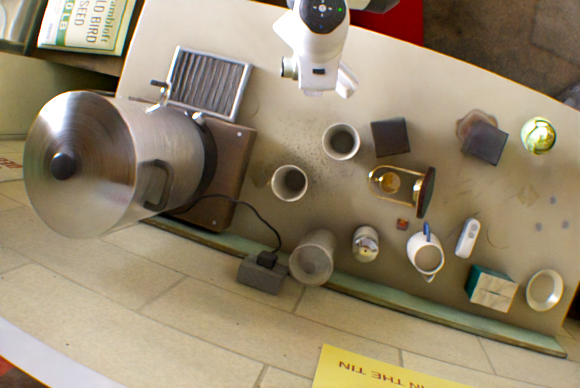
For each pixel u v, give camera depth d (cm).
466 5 179.2
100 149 64.6
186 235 103.8
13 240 70.3
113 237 89.7
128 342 54.9
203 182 98.2
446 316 98.4
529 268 102.9
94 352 49.8
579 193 98.4
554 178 99.3
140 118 71.3
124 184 65.4
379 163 106.5
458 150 102.9
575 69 173.0
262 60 108.2
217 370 55.6
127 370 48.9
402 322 92.1
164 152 75.5
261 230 113.1
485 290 96.7
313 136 108.3
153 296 70.4
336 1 60.7
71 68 168.9
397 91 103.8
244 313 75.2
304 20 61.8
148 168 69.7
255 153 111.1
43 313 53.2
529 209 101.3
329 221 110.1
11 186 97.3
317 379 60.1
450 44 183.0
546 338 100.3
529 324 104.3
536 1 172.3
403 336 84.6
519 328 103.3
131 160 65.0
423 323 94.8
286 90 108.1
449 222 105.2
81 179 65.4
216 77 110.1
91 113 64.8
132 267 78.6
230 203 106.7
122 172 65.1
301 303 87.2
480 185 102.9
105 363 48.5
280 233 112.4
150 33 112.1
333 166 108.4
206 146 96.4
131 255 83.8
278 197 102.0
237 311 75.1
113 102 67.5
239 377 55.6
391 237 108.0
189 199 98.2
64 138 65.3
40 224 82.1
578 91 145.2
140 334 57.9
